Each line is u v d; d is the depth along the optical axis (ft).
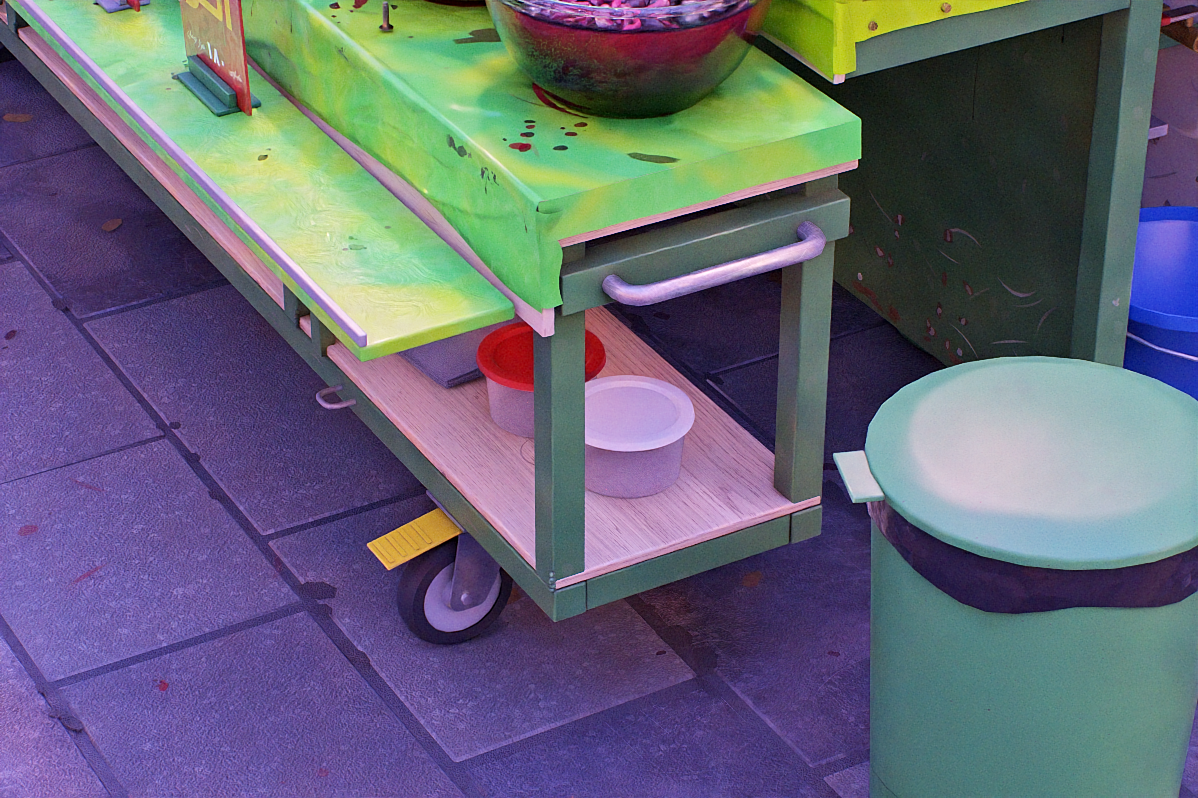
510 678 9.642
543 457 8.762
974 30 8.904
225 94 9.469
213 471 10.690
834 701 9.544
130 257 12.054
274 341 11.480
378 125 8.980
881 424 8.138
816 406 9.160
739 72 8.871
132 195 12.516
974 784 8.129
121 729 9.404
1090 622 7.755
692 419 9.314
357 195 9.013
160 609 9.967
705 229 8.569
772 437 10.918
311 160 9.212
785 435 9.226
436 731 9.403
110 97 9.614
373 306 8.441
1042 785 8.066
